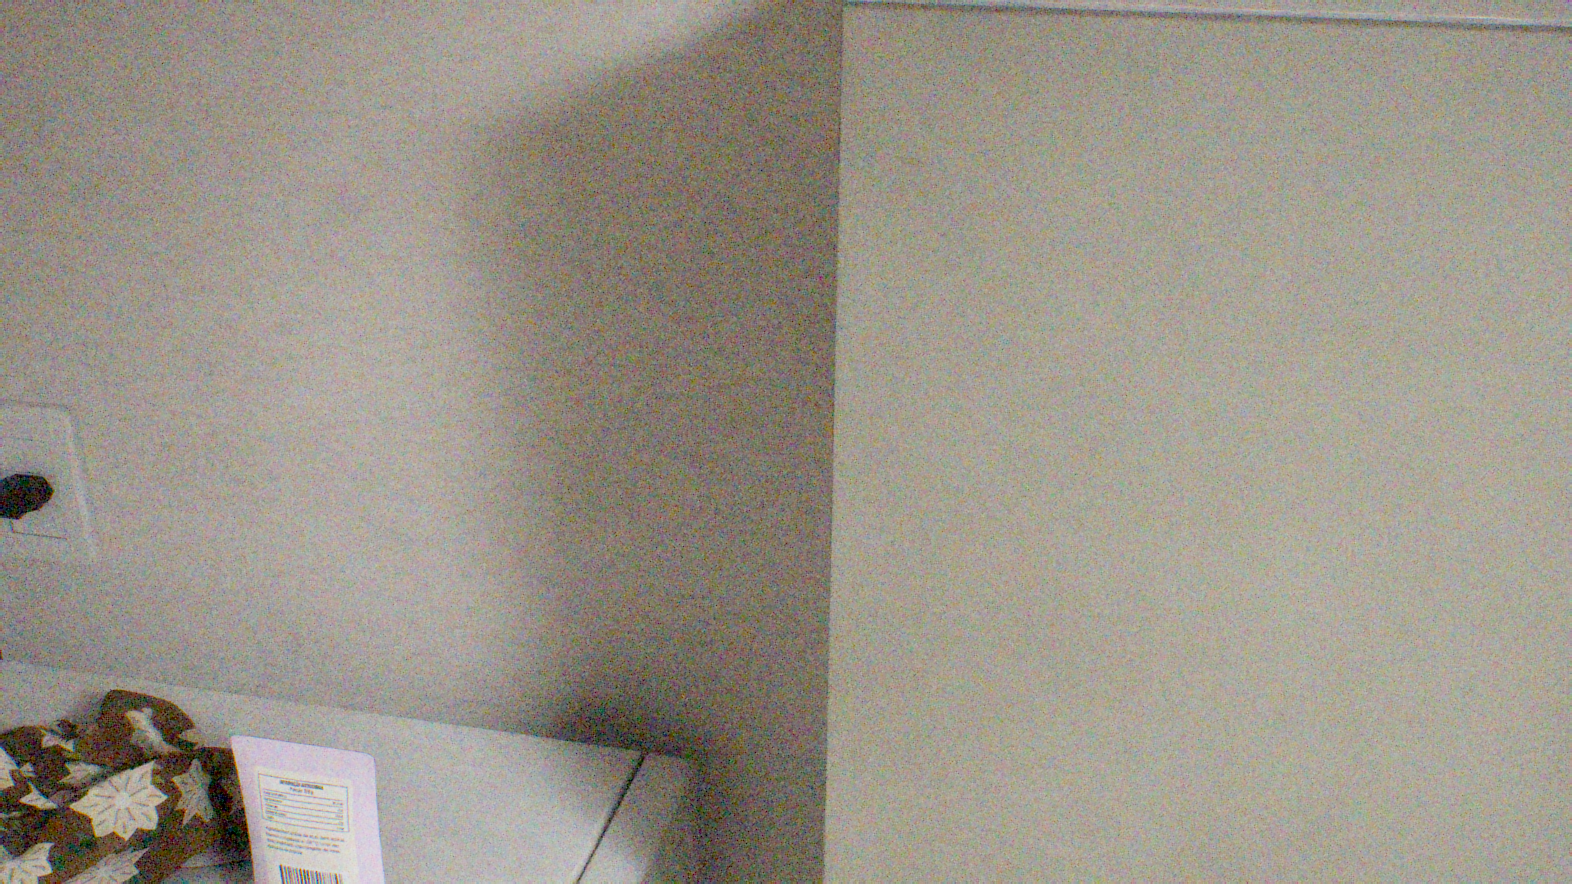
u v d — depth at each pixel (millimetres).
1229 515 602
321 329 1048
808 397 984
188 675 1191
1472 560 587
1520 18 529
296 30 970
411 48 957
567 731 1128
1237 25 535
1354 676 615
